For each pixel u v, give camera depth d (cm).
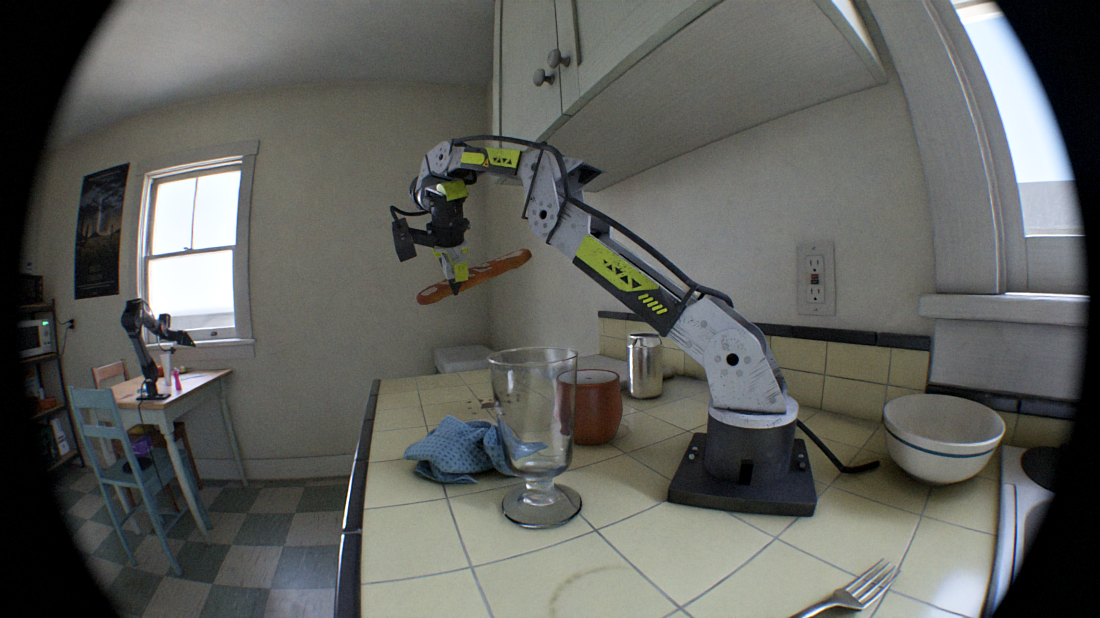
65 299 77.5
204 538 85.5
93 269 94.4
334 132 175.0
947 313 23.7
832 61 28.1
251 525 113.0
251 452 156.5
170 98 108.6
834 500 22.7
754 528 22.6
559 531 26.1
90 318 93.8
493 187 204.1
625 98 46.2
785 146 47.2
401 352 200.1
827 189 41.7
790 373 49.3
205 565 73.5
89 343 92.8
